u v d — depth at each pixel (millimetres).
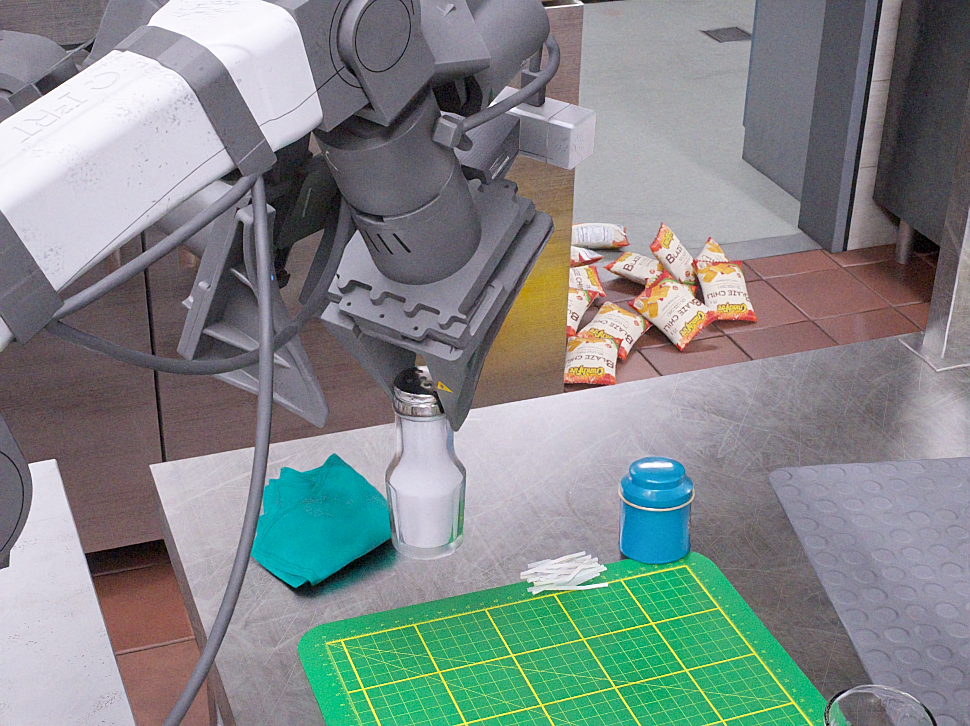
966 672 999
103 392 2164
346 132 687
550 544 1117
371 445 1226
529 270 801
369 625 1028
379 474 1190
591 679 986
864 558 1104
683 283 3311
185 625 2350
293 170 825
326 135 688
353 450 1219
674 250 3310
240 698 968
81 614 1085
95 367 2142
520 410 1277
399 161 689
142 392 2186
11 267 543
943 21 3152
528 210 783
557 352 2407
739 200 3801
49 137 565
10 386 2110
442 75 677
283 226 842
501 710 959
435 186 714
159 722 2164
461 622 1033
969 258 1318
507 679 984
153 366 611
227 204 603
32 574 1123
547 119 787
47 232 562
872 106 3395
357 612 1045
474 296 762
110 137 570
